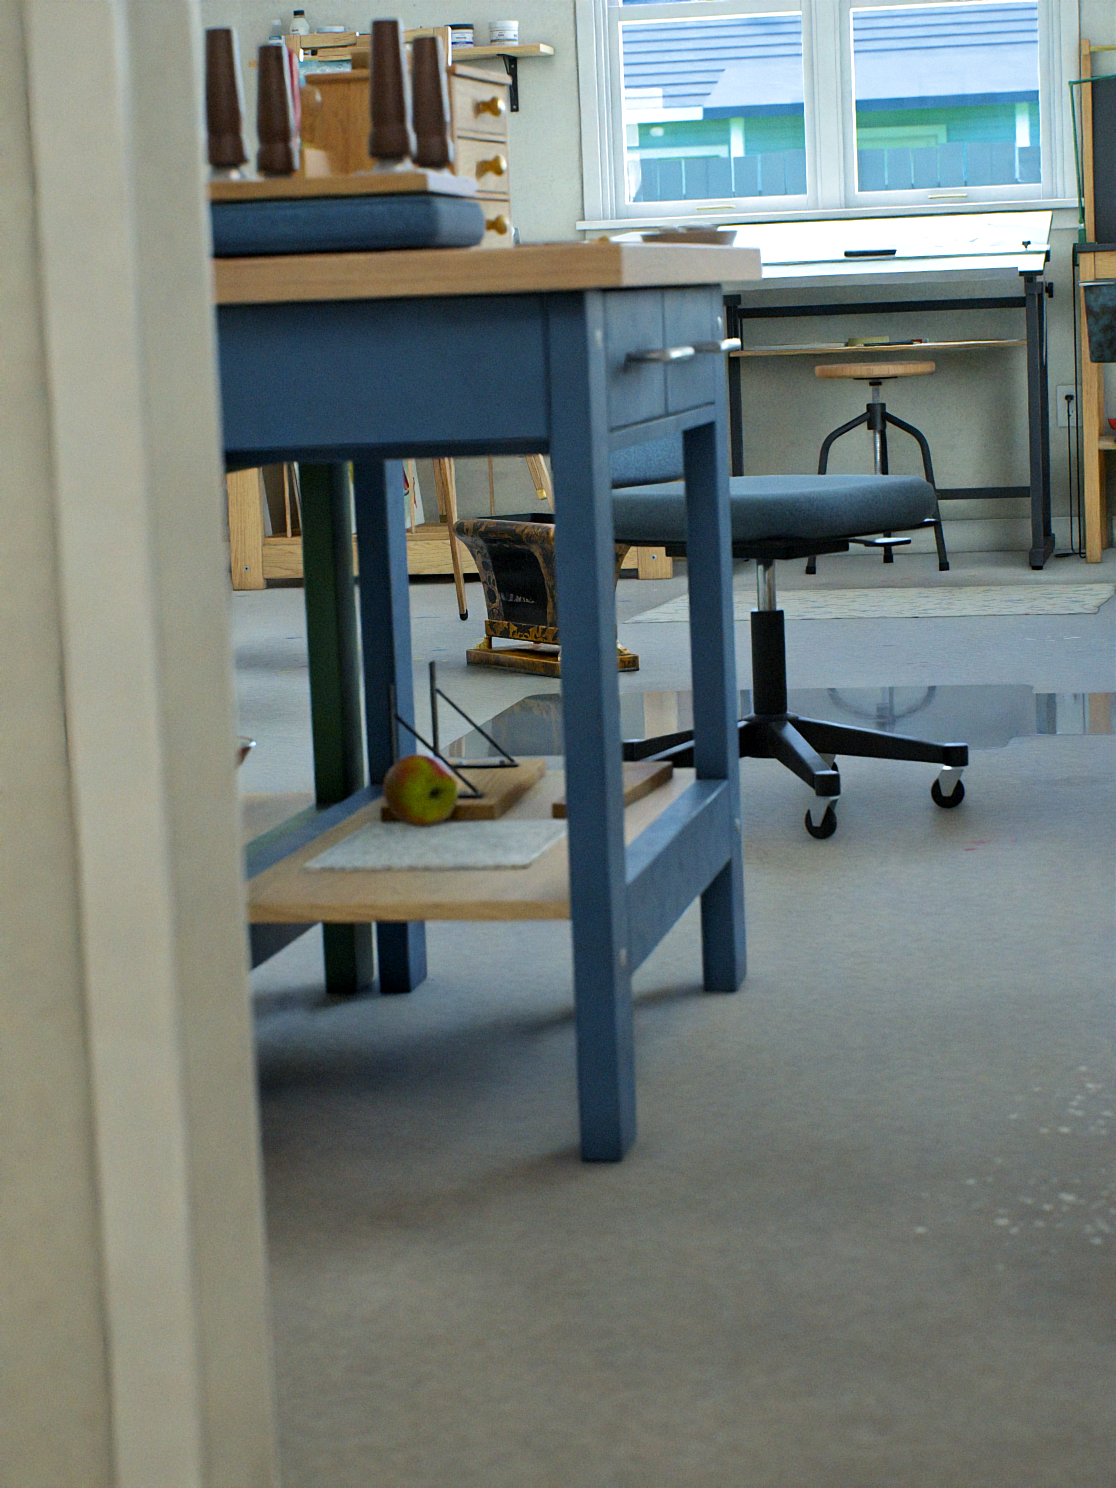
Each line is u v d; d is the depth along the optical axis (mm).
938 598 8444
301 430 3103
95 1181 1851
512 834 3484
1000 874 4554
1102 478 9672
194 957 1853
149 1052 1823
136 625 1793
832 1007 3769
